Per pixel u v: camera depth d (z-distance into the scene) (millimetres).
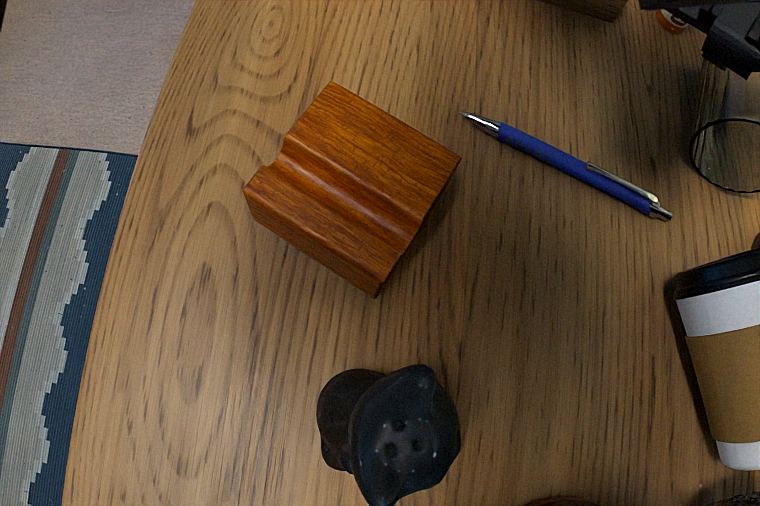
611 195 265
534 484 218
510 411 228
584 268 253
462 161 266
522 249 254
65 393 890
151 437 212
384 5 297
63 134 1065
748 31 115
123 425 212
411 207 217
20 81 1103
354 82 277
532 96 284
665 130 287
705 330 210
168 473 208
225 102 267
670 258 259
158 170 252
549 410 229
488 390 231
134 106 1099
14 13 1172
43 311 934
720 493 220
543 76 289
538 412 229
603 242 259
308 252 235
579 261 254
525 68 290
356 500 211
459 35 294
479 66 287
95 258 978
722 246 265
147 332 226
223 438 215
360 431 126
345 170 220
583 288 250
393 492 113
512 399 230
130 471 206
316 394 225
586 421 229
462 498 214
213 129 261
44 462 843
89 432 209
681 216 268
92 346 222
